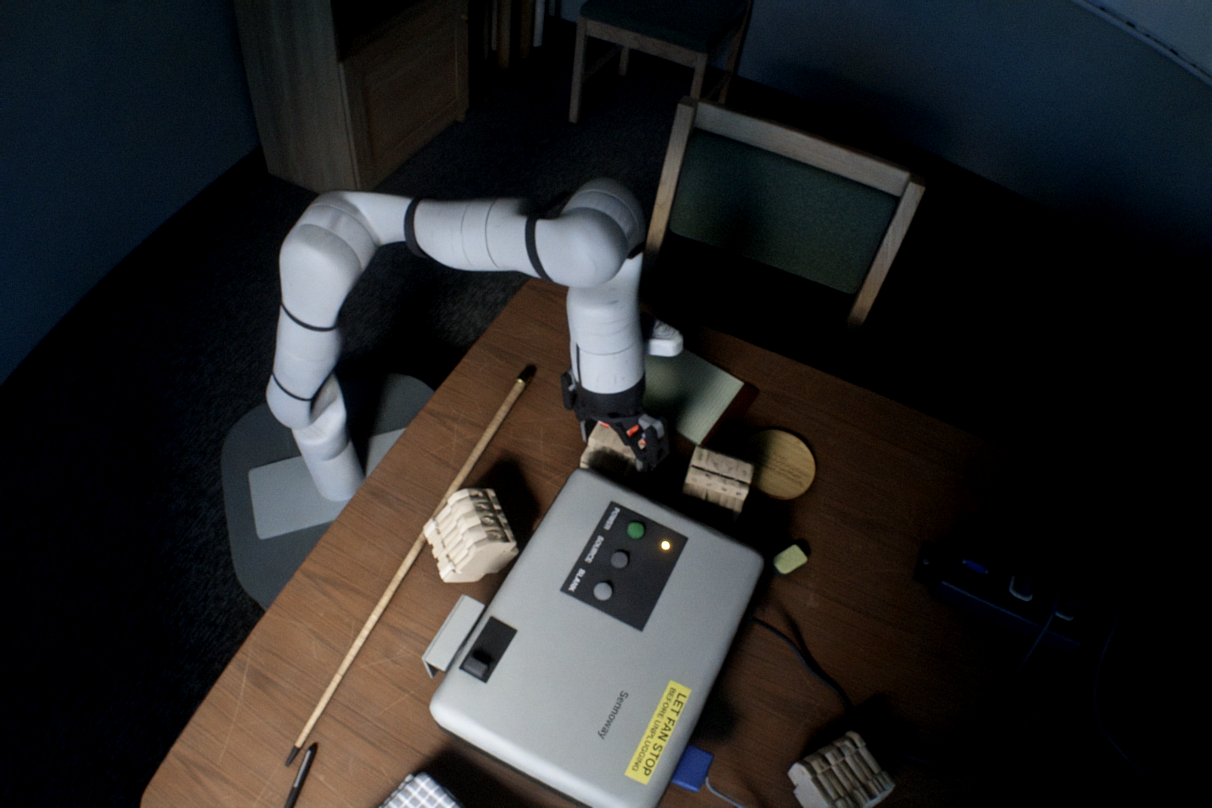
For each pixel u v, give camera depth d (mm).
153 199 1897
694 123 1297
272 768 659
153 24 1574
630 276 691
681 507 863
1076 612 808
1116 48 1971
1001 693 792
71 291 1727
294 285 754
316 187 2239
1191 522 1875
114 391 1731
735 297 2174
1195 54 1790
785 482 929
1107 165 2292
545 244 620
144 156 1788
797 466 945
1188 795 703
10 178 1356
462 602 698
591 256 606
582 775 610
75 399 1698
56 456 1591
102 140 1610
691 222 1424
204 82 1870
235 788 638
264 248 2092
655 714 650
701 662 685
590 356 719
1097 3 1883
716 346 1062
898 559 889
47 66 1306
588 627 694
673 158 1334
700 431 966
